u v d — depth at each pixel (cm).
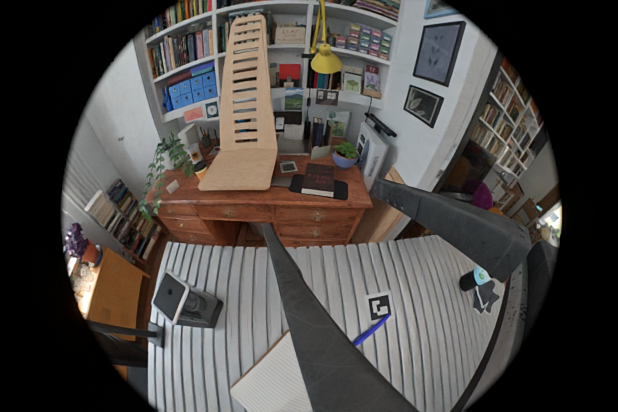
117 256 56.5
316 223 84.3
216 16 27.4
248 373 17.5
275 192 71.8
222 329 25.5
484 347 16.4
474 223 5.3
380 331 27.8
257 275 35.4
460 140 46.2
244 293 32.1
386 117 88.0
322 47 45.2
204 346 21.5
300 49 61.4
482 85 22.1
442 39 20.9
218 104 76.4
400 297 33.2
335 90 79.5
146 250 95.9
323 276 37.9
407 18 28.8
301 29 45.5
